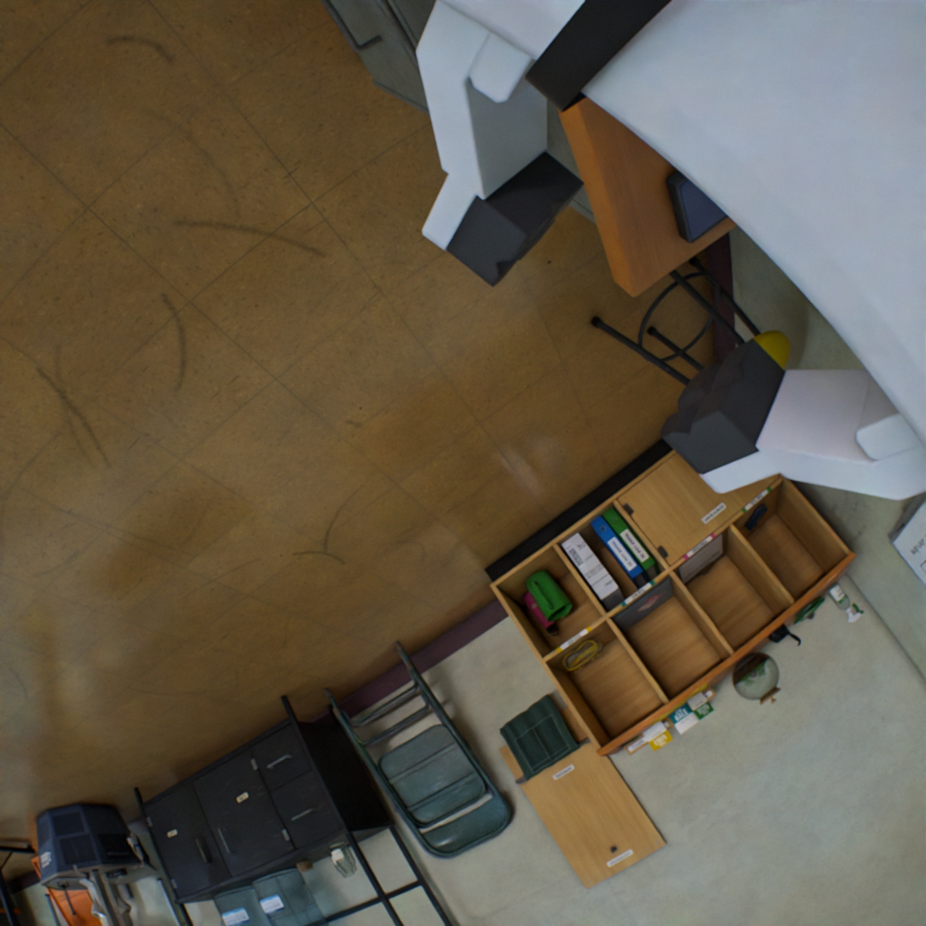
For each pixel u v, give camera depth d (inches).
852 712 81.03
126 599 64.49
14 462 44.30
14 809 90.07
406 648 111.41
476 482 82.05
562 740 95.39
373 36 26.36
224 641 80.85
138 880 108.49
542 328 66.25
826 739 81.11
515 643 109.53
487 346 64.29
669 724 87.42
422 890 94.56
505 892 89.66
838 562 83.42
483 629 112.75
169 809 100.65
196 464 56.24
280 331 50.52
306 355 53.81
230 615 77.01
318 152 40.16
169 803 101.23
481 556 98.30
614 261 19.95
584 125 14.48
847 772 77.00
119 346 43.18
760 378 3.53
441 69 2.53
